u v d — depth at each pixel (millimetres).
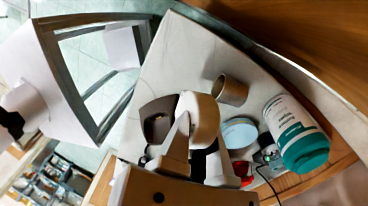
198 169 305
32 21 147
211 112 130
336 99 266
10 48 176
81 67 1168
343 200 155
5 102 177
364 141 161
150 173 66
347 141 201
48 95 262
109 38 759
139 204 52
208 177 126
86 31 633
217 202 78
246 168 398
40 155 1468
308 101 371
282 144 184
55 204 2176
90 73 1207
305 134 153
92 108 1516
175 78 246
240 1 188
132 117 317
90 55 1085
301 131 160
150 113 266
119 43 780
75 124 319
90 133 351
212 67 227
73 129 338
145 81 254
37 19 157
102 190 1480
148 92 269
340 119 238
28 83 241
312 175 256
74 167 3226
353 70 98
